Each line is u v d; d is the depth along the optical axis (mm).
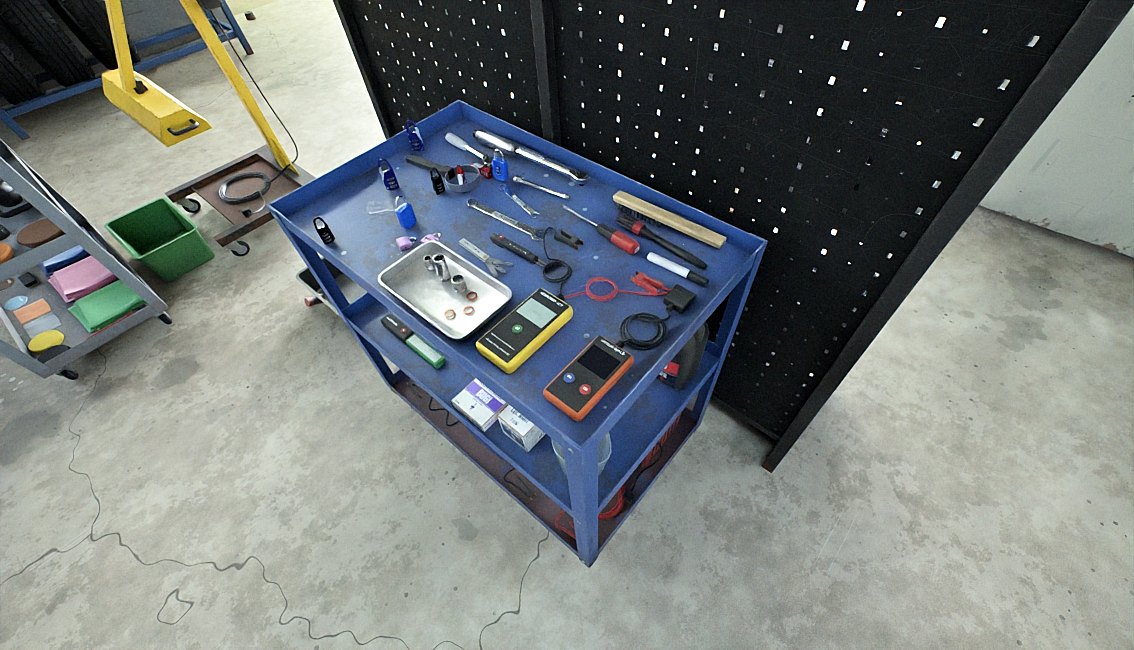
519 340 836
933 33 648
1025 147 1978
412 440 1679
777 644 1285
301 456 1659
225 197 2348
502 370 839
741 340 1290
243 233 2205
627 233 1034
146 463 1666
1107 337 1819
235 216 2277
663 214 1013
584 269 975
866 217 860
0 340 1631
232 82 2104
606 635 1312
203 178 2419
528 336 841
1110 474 1519
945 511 1470
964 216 733
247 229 2209
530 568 1420
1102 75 1725
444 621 1347
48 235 1650
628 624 1325
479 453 1533
